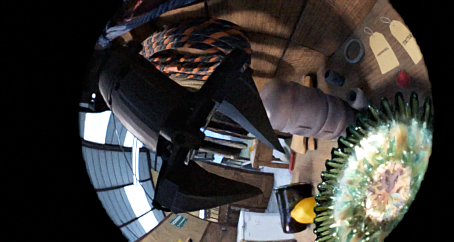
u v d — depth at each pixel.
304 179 0.281
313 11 0.138
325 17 0.140
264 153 1.322
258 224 1.241
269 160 1.308
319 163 0.239
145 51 0.113
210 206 0.059
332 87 0.242
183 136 0.056
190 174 0.073
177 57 0.174
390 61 0.060
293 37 0.232
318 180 0.219
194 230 1.050
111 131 1.039
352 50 0.154
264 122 0.078
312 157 0.279
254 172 3.051
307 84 0.309
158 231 0.516
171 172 0.058
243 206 2.622
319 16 0.144
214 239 0.996
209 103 0.079
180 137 0.055
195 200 0.051
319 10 0.129
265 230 1.087
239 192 0.079
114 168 0.909
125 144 1.666
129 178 1.430
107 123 0.870
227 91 0.076
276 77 0.437
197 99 0.079
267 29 0.226
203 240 0.873
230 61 0.084
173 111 0.053
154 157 2.792
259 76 0.456
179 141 0.054
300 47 0.259
